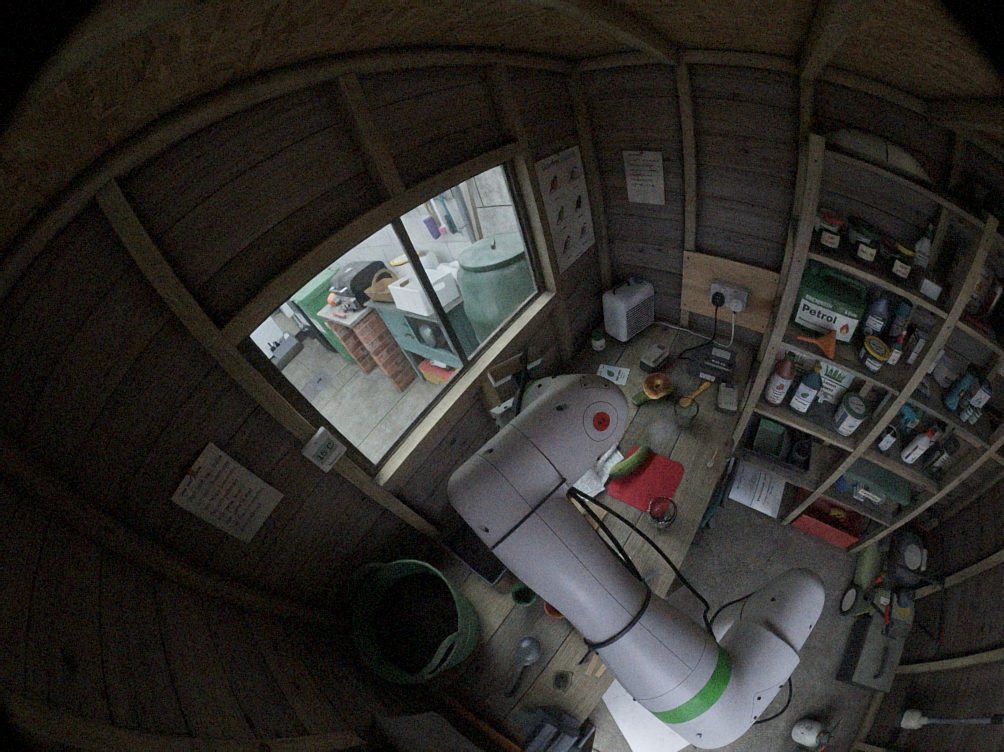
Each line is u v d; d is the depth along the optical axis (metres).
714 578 1.405
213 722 0.200
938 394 0.497
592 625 0.300
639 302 1.227
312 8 0.128
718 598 1.338
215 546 0.479
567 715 0.621
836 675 0.824
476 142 0.648
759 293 0.969
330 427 0.668
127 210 0.173
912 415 0.605
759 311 1.021
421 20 0.263
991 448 0.303
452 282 1.825
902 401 0.575
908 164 0.226
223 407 0.449
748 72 0.438
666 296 1.326
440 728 0.476
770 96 0.459
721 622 0.541
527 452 0.334
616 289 1.244
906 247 0.361
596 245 1.290
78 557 0.166
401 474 0.824
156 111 0.118
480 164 0.644
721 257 0.979
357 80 0.341
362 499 0.796
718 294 1.044
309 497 0.662
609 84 0.716
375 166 0.473
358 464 0.754
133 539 0.300
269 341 4.082
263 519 0.559
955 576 0.489
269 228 0.406
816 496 1.119
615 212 1.151
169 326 0.323
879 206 0.455
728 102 0.559
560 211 0.995
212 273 0.356
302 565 0.688
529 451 0.334
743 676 0.263
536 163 0.817
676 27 0.332
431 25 0.292
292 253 0.460
